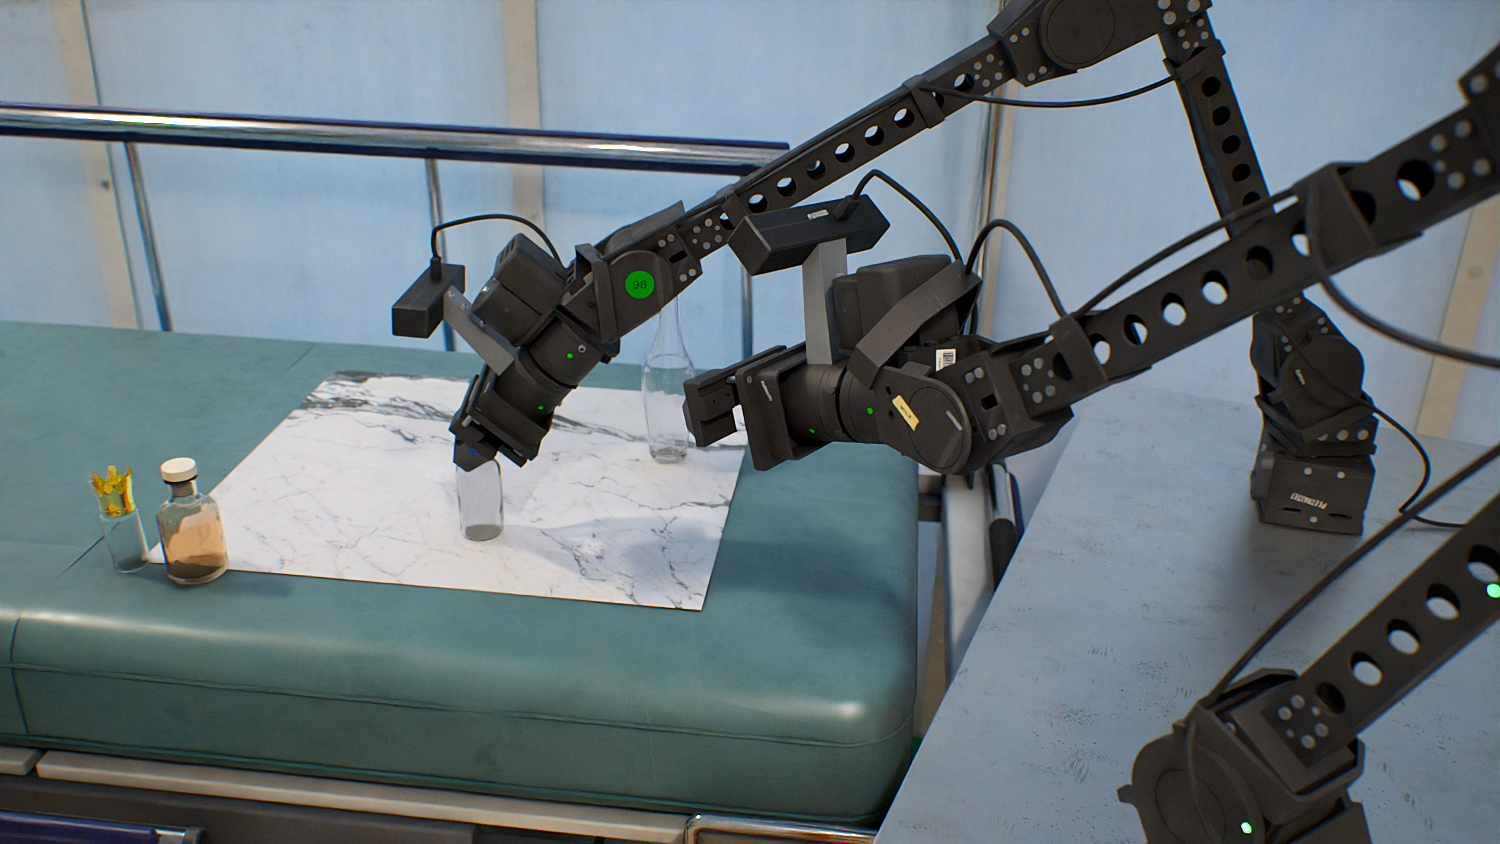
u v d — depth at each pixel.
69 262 1.852
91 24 1.706
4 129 1.664
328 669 1.058
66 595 1.114
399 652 1.060
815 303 0.877
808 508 1.281
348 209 1.770
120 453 1.351
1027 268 1.692
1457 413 1.703
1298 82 1.561
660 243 1.080
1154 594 1.134
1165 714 0.985
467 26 1.649
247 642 1.070
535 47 1.648
